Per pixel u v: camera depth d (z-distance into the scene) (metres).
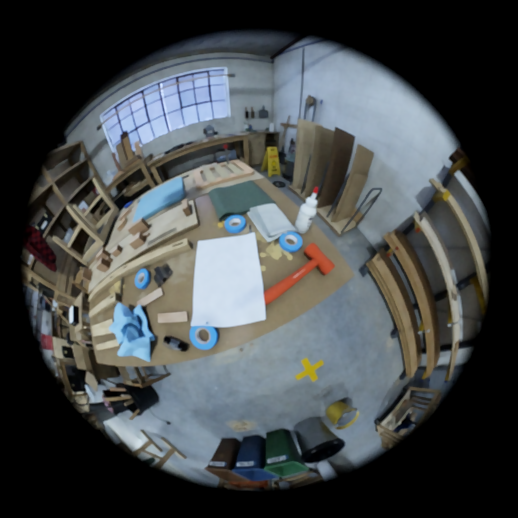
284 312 0.311
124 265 0.337
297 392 0.649
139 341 0.199
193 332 0.266
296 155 1.353
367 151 0.620
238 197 0.531
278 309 0.315
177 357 0.240
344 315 0.980
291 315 0.306
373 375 0.555
